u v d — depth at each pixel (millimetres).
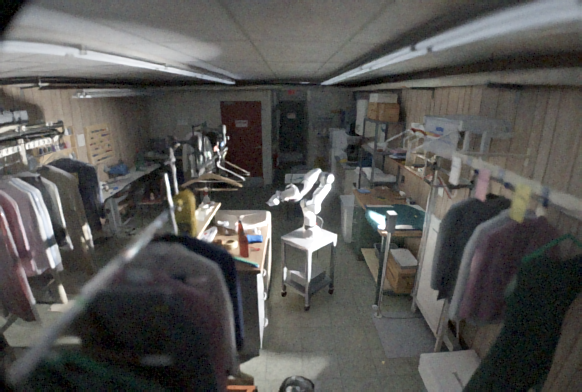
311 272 3277
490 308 1623
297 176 5481
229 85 6534
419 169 3182
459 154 1801
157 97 6538
